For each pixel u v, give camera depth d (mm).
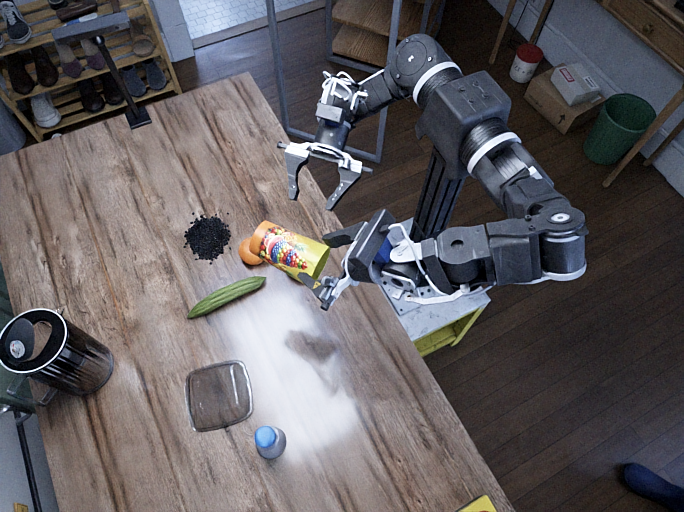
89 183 1285
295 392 1049
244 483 964
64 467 969
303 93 2515
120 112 2420
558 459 1728
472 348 1908
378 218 684
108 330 1101
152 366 1066
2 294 1575
